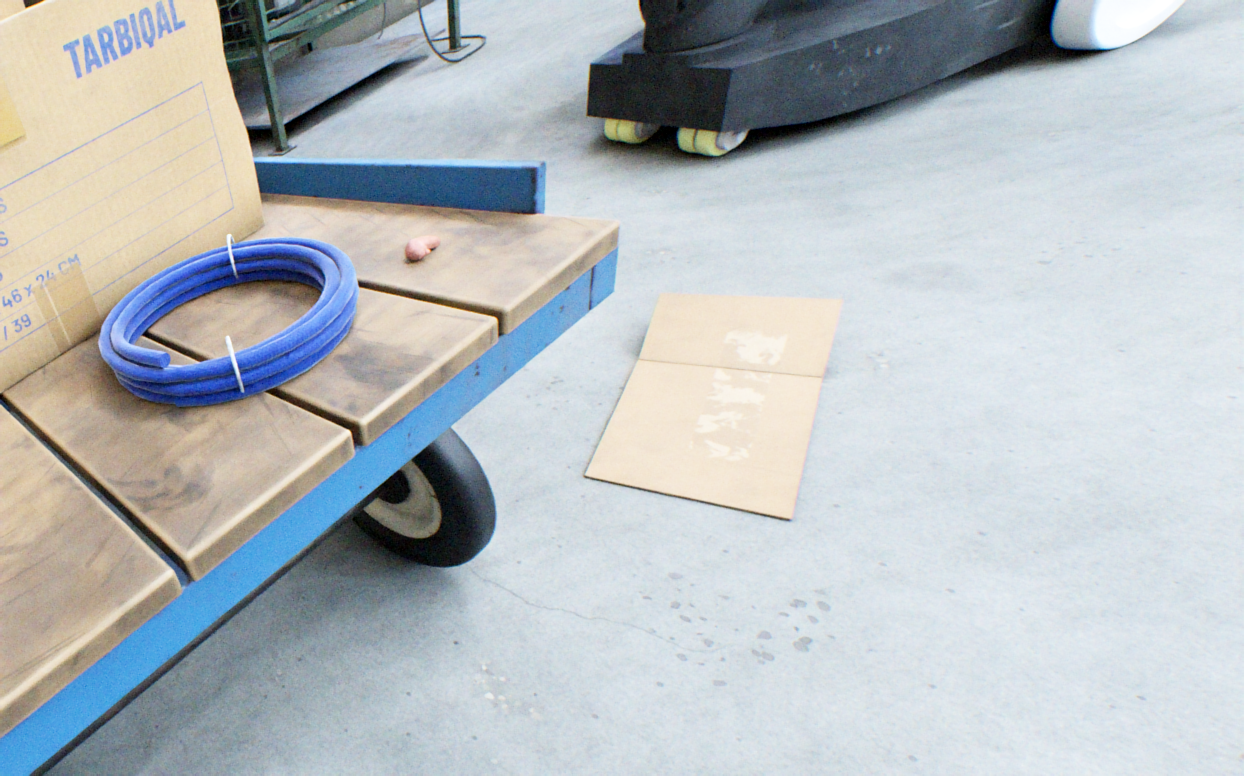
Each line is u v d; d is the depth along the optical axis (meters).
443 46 2.450
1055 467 0.574
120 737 0.686
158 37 0.496
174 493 0.356
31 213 0.490
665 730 0.523
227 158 0.566
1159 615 0.473
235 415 0.393
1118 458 0.562
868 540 0.581
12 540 0.375
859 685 0.502
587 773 0.519
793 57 1.028
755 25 1.102
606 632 0.598
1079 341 0.657
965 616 0.512
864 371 0.717
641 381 0.813
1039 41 1.098
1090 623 0.483
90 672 0.314
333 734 0.612
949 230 0.836
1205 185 0.752
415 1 3.133
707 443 0.711
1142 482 0.542
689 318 0.831
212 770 0.625
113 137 0.503
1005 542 0.542
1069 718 0.447
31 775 0.558
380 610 0.696
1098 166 0.832
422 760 0.568
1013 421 0.618
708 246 0.980
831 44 1.011
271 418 0.379
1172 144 0.817
